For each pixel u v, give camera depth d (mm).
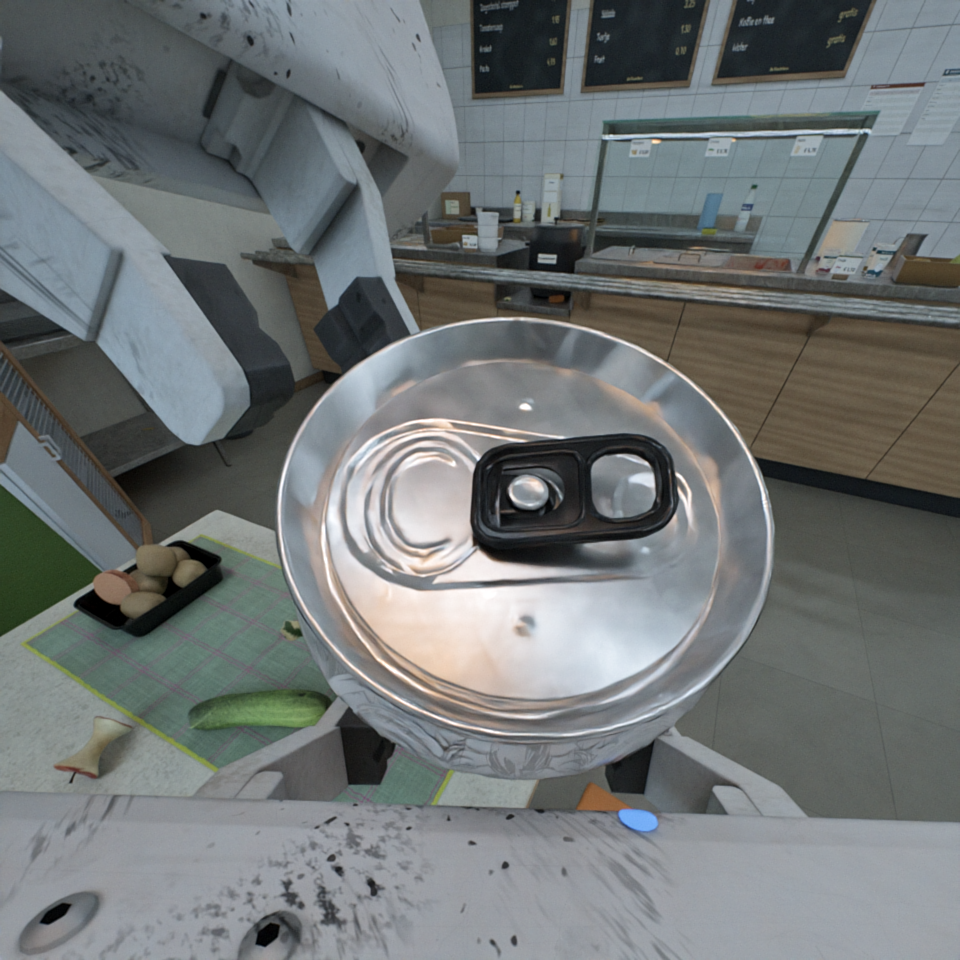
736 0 2503
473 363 57
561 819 55
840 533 1951
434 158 108
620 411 53
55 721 475
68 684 509
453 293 2340
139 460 1965
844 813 1091
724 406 2120
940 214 2711
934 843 52
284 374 62
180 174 74
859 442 1969
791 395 1963
